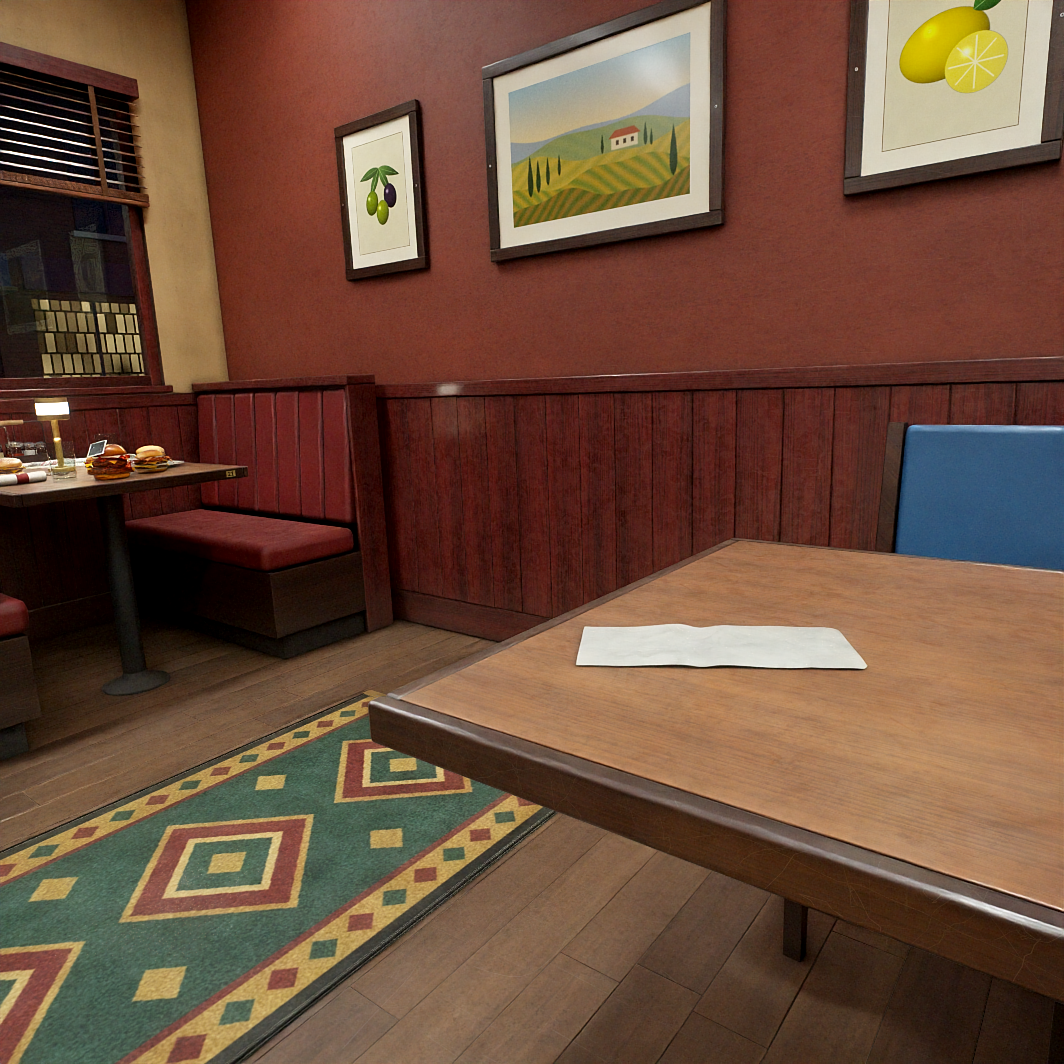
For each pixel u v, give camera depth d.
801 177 2.046
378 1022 1.244
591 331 2.525
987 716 0.572
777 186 2.087
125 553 2.644
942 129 1.823
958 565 1.002
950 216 1.857
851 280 2.017
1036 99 1.706
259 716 2.432
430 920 1.476
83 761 2.178
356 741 2.222
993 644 0.717
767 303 2.161
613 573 2.639
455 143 2.725
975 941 0.376
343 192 3.079
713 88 2.119
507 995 1.288
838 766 0.509
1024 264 1.785
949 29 1.779
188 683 2.733
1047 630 0.748
